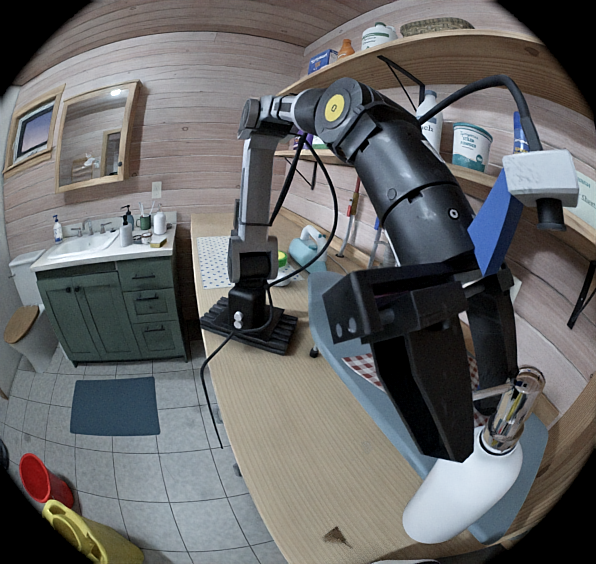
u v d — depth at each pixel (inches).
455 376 2.73
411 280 3.24
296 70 47.79
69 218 40.37
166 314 47.74
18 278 29.40
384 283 2.97
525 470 4.00
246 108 11.44
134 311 43.68
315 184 50.20
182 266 64.64
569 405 5.87
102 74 23.94
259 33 35.35
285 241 44.96
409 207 3.89
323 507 7.72
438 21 6.72
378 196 4.61
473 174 11.47
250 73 44.17
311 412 13.95
